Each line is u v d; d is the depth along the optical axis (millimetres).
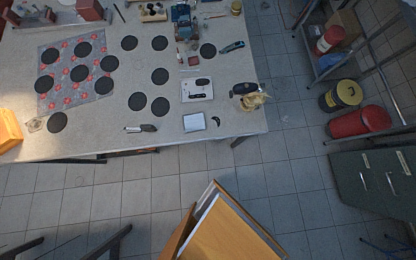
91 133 634
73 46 744
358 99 1272
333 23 1476
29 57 731
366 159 1011
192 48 750
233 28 784
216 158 1394
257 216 1271
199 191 1319
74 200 1295
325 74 1339
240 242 542
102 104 669
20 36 764
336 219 1268
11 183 1328
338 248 1214
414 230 1118
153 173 1357
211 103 673
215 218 561
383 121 1088
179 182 1338
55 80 694
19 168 1362
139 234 1232
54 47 742
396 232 1245
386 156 896
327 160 1395
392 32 1227
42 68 710
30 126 640
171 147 1419
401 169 831
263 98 496
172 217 1265
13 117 641
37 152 613
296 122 1490
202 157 1396
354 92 1251
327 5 1803
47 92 678
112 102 672
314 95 1568
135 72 713
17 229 1236
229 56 739
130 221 1256
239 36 771
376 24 1331
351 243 1223
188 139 630
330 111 1466
